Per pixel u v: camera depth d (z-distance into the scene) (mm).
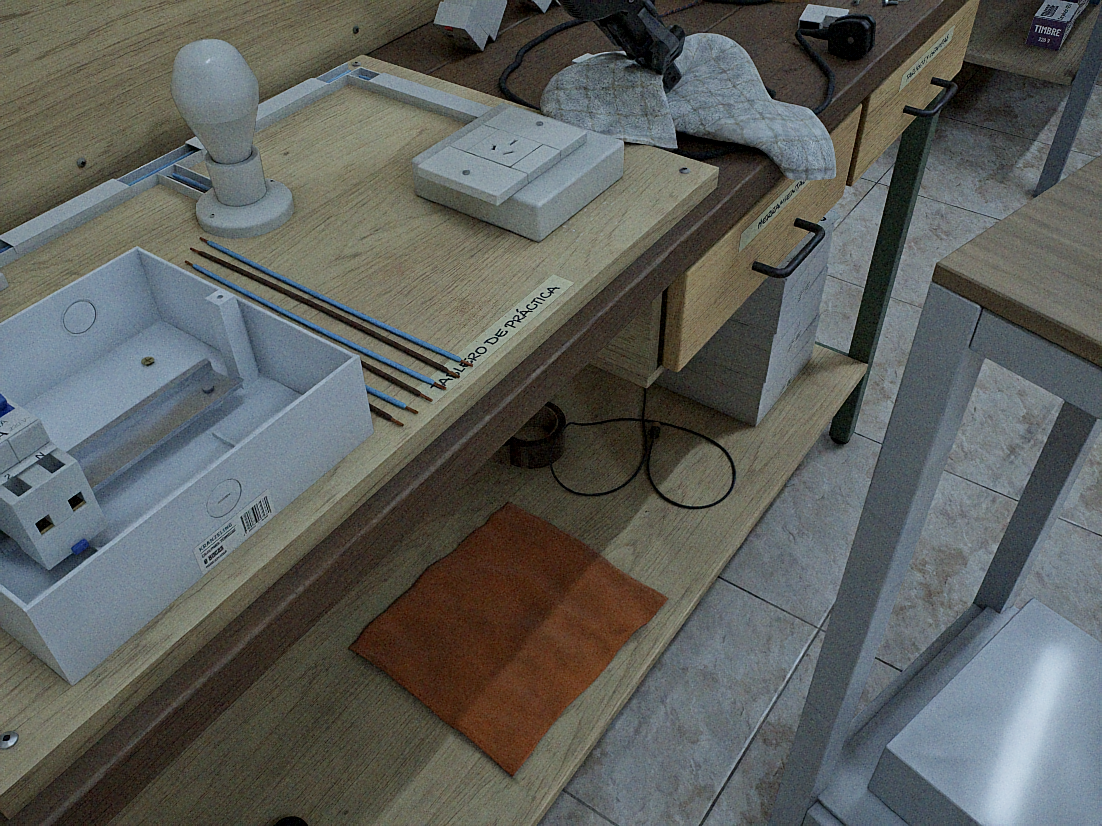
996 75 2901
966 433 1823
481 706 1202
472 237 732
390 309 669
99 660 470
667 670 1469
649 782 1343
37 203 780
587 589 1322
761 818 1305
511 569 1353
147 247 728
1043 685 1160
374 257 714
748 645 1499
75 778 448
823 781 1147
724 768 1356
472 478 1483
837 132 983
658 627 1287
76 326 608
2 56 714
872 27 970
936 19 1105
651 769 1357
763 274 965
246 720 1198
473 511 1436
